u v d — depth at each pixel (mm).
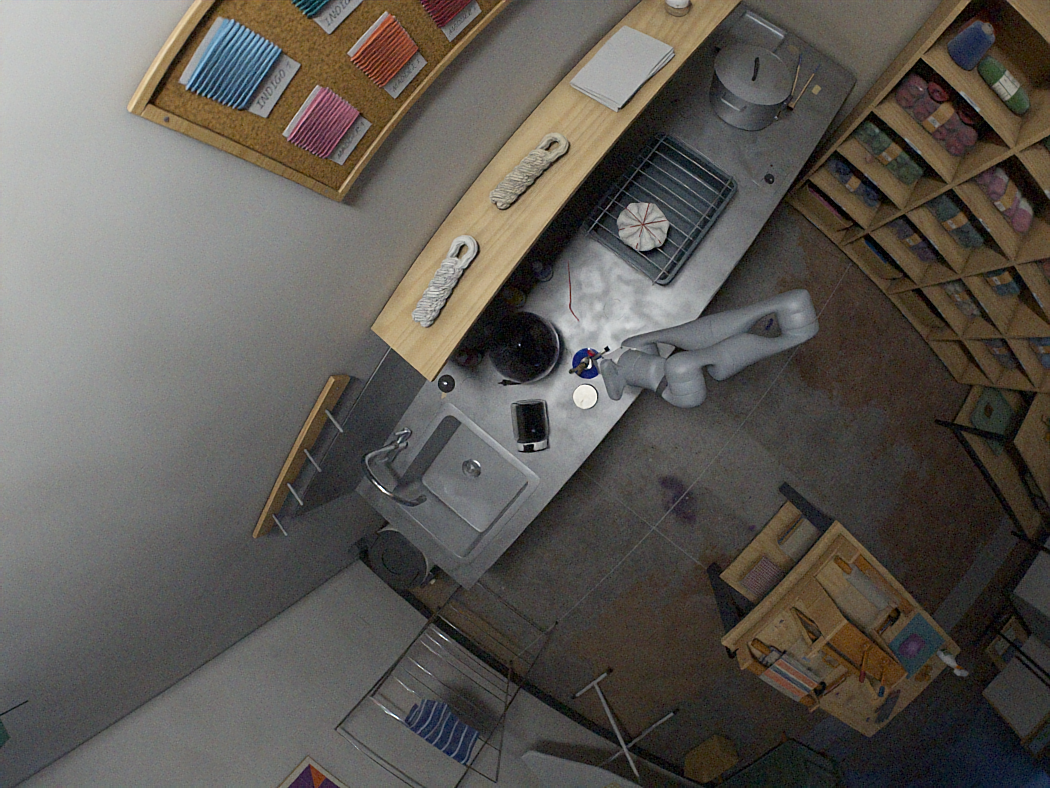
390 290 973
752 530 2198
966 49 510
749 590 1994
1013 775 1421
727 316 922
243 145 393
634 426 2314
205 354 575
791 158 1241
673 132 1330
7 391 252
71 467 394
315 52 374
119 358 412
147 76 228
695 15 781
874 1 740
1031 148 537
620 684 2413
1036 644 1409
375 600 2409
